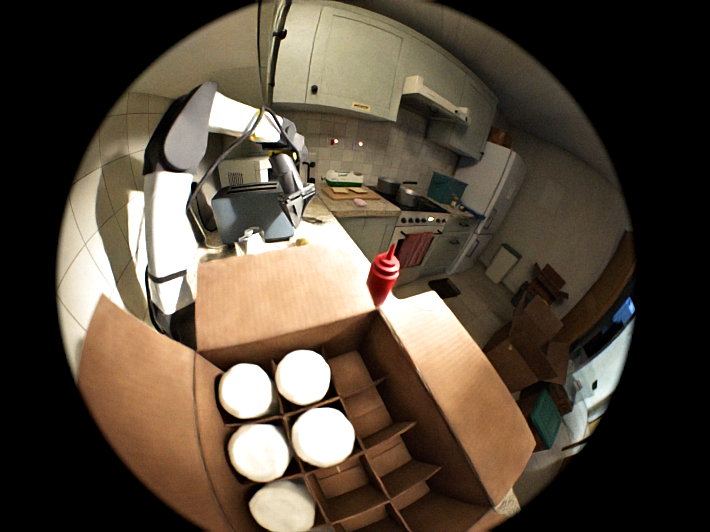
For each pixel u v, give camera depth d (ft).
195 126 0.358
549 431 1.219
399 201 3.723
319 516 0.268
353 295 0.763
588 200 2.131
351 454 0.483
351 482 0.506
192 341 0.690
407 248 4.087
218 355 0.544
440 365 0.576
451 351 0.633
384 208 3.256
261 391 0.532
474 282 6.858
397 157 4.359
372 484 0.478
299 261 0.771
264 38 0.271
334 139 3.443
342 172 3.790
